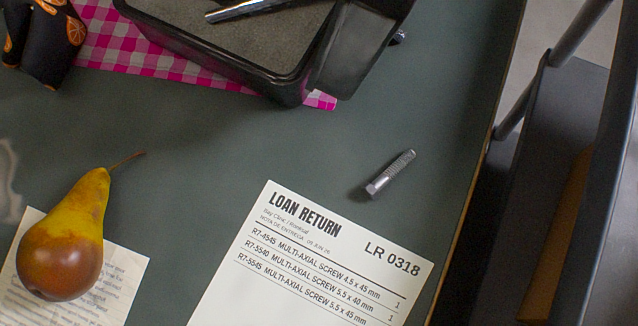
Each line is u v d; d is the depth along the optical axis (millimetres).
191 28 456
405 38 516
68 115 517
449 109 502
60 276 419
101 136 510
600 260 346
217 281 473
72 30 511
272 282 471
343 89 390
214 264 478
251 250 478
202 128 508
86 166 504
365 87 510
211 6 460
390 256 472
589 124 741
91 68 528
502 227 713
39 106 521
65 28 500
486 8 525
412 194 485
